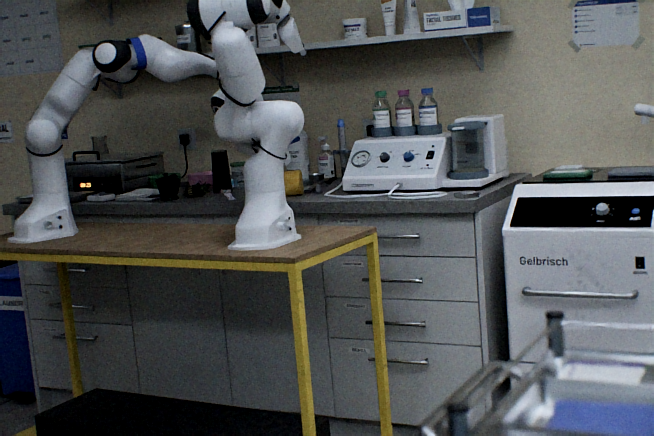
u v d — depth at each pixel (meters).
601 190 2.873
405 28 3.381
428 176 3.107
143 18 4.065
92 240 3.087
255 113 2.734
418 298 3.100
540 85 3.366
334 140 3.763
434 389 3.131
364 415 3.266
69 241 3.105
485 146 3.195
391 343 3.172
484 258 2.992
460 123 3.124
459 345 3.067
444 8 3.472
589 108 3.304
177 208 3.416
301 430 2.944
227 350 3.477
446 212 2.962
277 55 3.810
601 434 1.094
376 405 3.239
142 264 2.815
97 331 3.740
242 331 3.432
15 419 4.034
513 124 3.433
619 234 2.749
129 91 4.164
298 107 2.743
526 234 2.872
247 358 3.443
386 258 3.126
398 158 3.201
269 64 3.833
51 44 4.310
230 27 2.590
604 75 3.263
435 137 3.194
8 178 4.570
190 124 4.052
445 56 3.502
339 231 2.872
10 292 4.196
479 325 3.022
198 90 4.005
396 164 3.189
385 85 3.626
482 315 3.011
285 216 2.781
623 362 1.440
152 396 3.374
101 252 2.887
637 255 2.737
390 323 3.111
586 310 2.831
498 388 3.108
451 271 3.032
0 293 4.222
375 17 3.597
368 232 2.864
